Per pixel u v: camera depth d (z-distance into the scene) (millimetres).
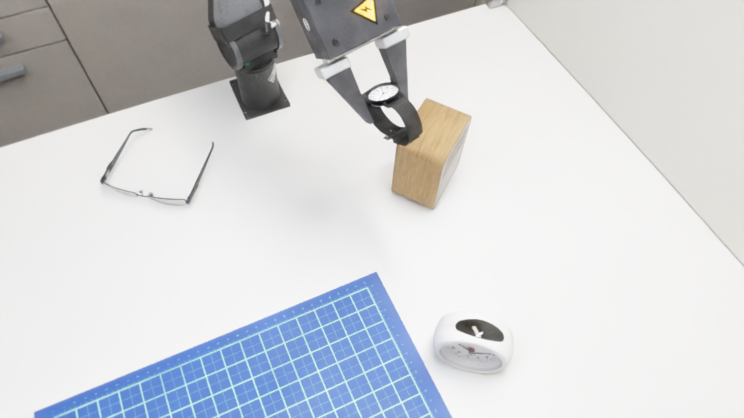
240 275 719
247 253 737
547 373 660
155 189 788
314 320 685
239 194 788
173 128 852
